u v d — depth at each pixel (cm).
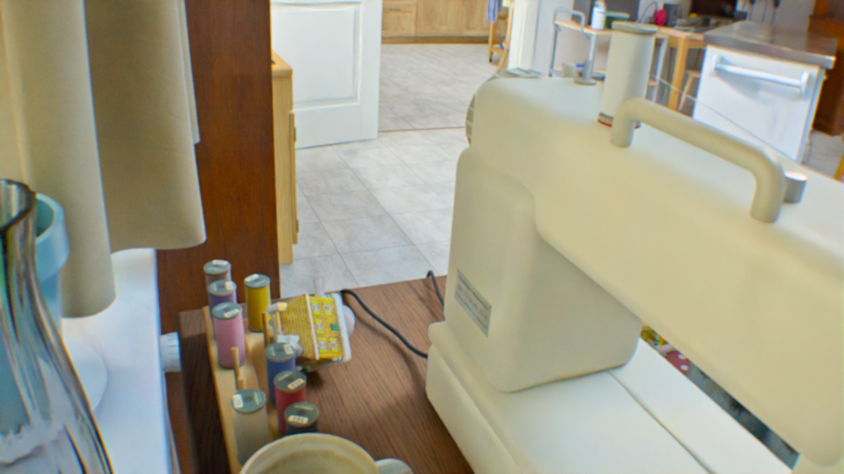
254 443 45.4
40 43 37.2
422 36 716.2
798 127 208.9
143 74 49.2
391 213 283.0
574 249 37.5
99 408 39.9
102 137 50.9
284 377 50.9
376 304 74.7
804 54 197.9
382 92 491.0
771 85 209.6
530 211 41.2
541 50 404.4
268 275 98.5
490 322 46.8
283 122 212.4
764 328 25.1
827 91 476.6
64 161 40.6
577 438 43.8
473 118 48.3
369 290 77.4
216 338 55.8
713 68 210.4
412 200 297.9
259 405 44.5
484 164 46.1
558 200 38.5
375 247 252.3
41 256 32.6
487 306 46.9
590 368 49.9
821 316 22.4
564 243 38.5
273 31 320.8
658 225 30.6
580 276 44.9
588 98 42.7
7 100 58.3
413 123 416.3
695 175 29.8
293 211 228.1
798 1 470.1
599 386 49.2
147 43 48.2
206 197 89.5
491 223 44.9
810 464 24.0
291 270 231.7
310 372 62.5
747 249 25.7
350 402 58.9
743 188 28.3
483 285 47.2
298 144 354.0
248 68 84.1
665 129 30.0
